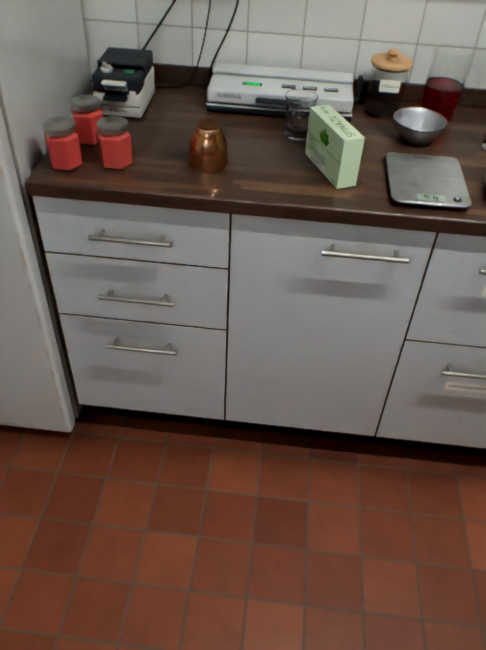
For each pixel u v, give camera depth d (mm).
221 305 1535
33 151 1404
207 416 1844
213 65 1712
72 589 1588
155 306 1562
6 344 1645
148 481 1829
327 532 1730
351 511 1780
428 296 1445
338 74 1634
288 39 1644
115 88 1522
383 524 1754
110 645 1492
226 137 1515
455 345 1542
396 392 1682
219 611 1561
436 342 1547
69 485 1809
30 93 1357
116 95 1531
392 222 1301
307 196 1327
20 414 1854
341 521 1756
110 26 1671
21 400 1806
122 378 1767
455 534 1739
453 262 1372
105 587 1594
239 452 1916
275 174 1391
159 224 1389
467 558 1688
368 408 1740
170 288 1515
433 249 1355
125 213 1378
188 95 1689
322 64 1678
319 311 1513
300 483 1842
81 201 1369
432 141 1539
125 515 1745
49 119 1334
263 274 1454
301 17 1603
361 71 1680
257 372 1688
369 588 1618
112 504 1769
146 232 1408
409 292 1443
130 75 1510
